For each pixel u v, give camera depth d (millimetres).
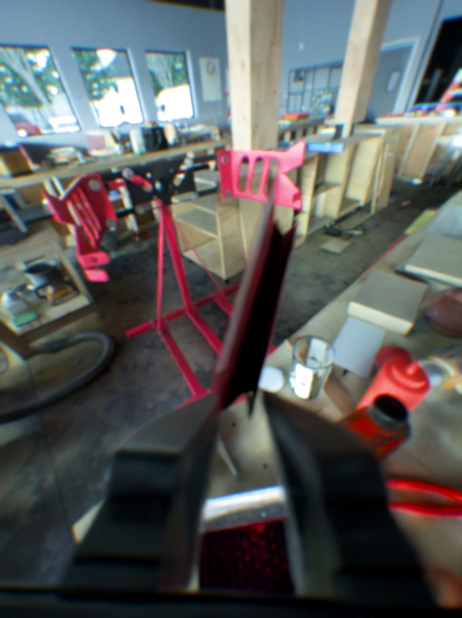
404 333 560
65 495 1154
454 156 3845
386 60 5502
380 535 51
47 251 1624
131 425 1386
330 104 6675
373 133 2990
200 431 82
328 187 2820
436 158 4316
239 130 2052
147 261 2882
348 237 2956
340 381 482
